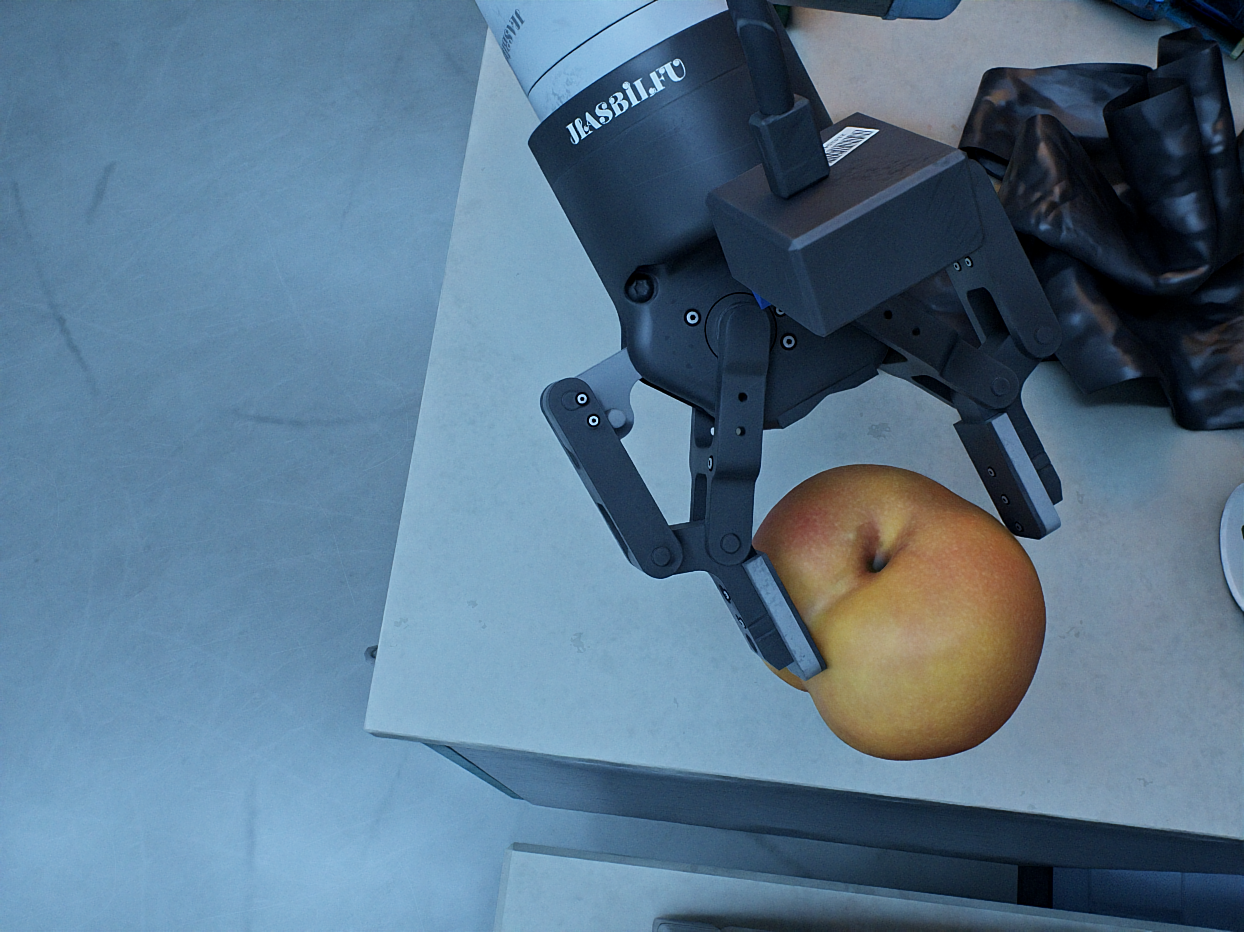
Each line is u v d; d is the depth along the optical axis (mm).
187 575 1504
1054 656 582
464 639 579
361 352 1594
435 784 1439
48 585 1497
